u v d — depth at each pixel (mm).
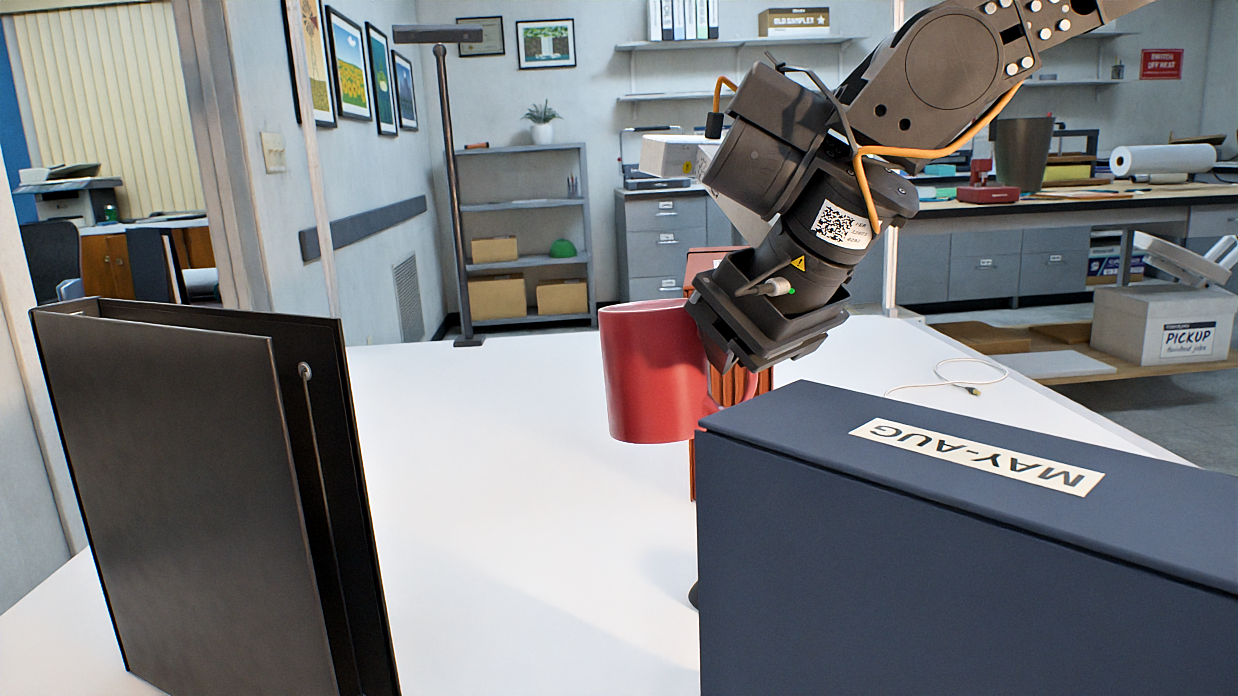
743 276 455
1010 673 267
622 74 4944
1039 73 5160
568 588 648
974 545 269
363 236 3012
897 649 304
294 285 2232
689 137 514
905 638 300
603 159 5078
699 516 382
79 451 491
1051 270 4763
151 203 4822
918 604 292
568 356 1404
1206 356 2837
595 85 4949
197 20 1811
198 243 4461
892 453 314
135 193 4812
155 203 4833
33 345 1065
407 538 750
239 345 367
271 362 360
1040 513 256
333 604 465
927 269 4692
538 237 5179
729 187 428
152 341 407
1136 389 3211
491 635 588
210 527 426
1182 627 220
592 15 4833
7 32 4479
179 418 412
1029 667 261
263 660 437
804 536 330
